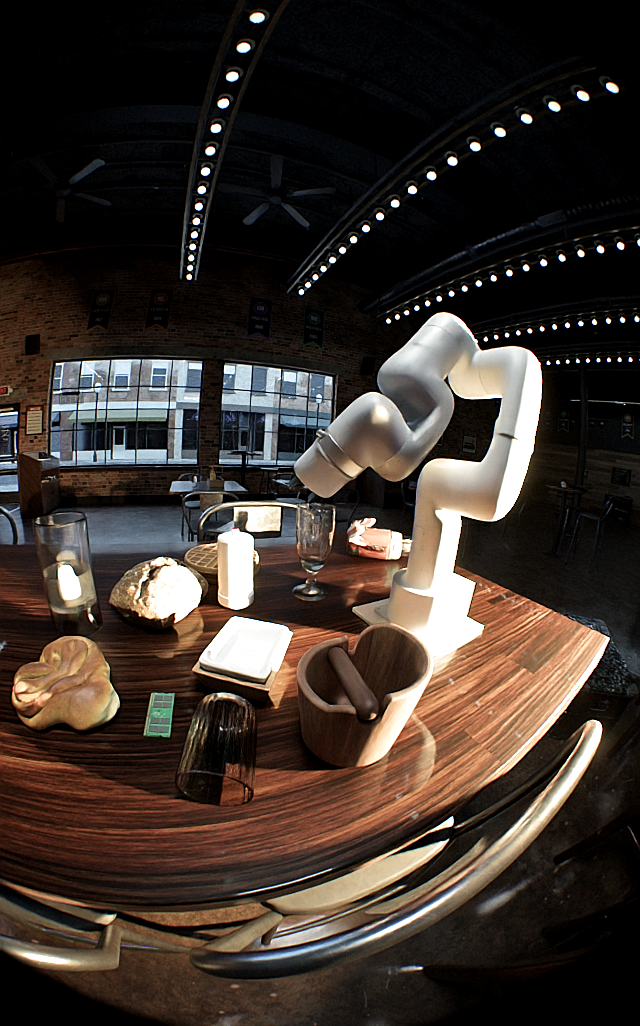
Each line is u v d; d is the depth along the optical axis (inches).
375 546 30.90
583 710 30.32
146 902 2.51
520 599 22.48
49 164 52.03
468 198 103.63
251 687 11.80
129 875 3.26
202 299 209.63
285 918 11.82
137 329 196.20
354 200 123.11
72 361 184.54
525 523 230.56
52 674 9.24
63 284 158.44
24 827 2.98
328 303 249.66
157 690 12.13
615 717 25.56
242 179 112.49
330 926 10.59
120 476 216.33
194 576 20.31
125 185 96.13
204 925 9.30
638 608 68.78
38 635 13.39
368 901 11.22
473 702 11.81
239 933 3.24
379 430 14.18
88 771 6.64
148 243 153.58
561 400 358.64
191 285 202.96
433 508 17.43
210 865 4.47
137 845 4.47
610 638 40.86
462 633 17.64
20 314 148.38
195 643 16.45
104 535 139.11
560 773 4.77
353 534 29.61
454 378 17.54
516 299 205.70
